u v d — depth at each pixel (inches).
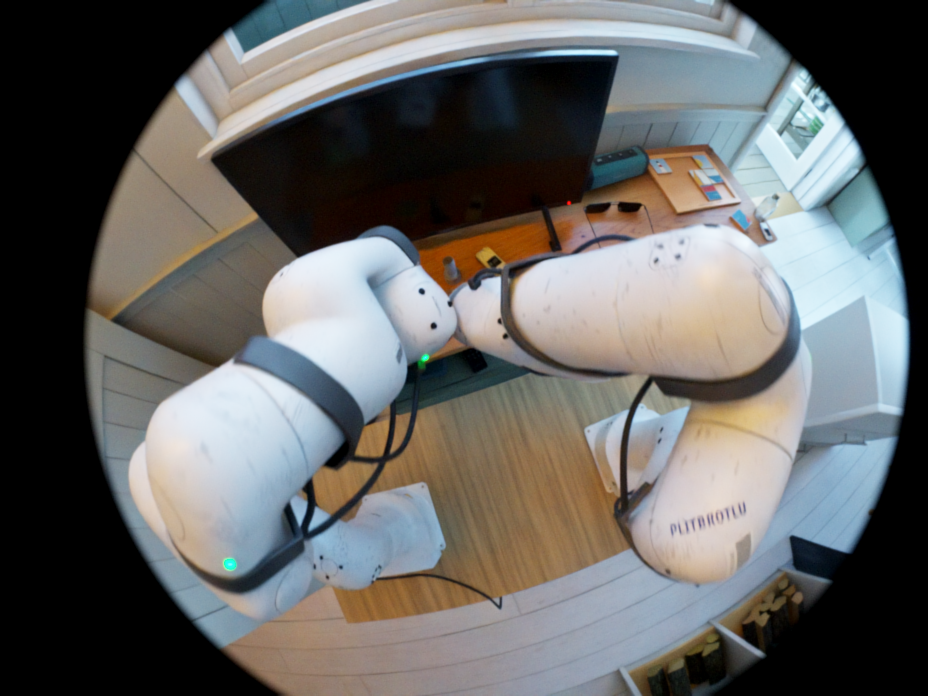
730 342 4.84
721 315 4.73
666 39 17.54
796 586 34.03
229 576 4.13
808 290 56.54
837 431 31.13
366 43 16.09
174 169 14.81
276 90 16.06
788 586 35.06
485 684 36.96
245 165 12.95
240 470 4.22
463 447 23.43
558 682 36.74
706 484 5.69
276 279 7.61
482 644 39.65
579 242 25.97
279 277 7.60
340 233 20.77
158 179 14.34
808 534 41.15
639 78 22.47
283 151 13.35
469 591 20.22
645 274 5.78
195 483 3.59
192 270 23.32
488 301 12.10
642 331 5.96
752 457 5.42
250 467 4.41
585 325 7.29
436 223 23.09
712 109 26.04
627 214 26.84
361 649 38.75
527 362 13.71
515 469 22.90
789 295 5.14
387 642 39.47
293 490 5.49
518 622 40.86
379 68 15.71
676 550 5.53
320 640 38.81
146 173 13.24
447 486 22.61
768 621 30.50
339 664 37.36
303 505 13.12
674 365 5.83
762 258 4.83
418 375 12.44
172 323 27.75
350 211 19.24
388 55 16.25
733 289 4.60
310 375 6.21
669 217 26.80
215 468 3.87
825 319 30.71
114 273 17.68
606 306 6.64
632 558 43.43
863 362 23.20
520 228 26.43
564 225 26.48
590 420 23.80
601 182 26.49
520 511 22.00
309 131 12.97
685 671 30.94
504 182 20.98
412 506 19.50
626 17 18.21
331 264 8.17
